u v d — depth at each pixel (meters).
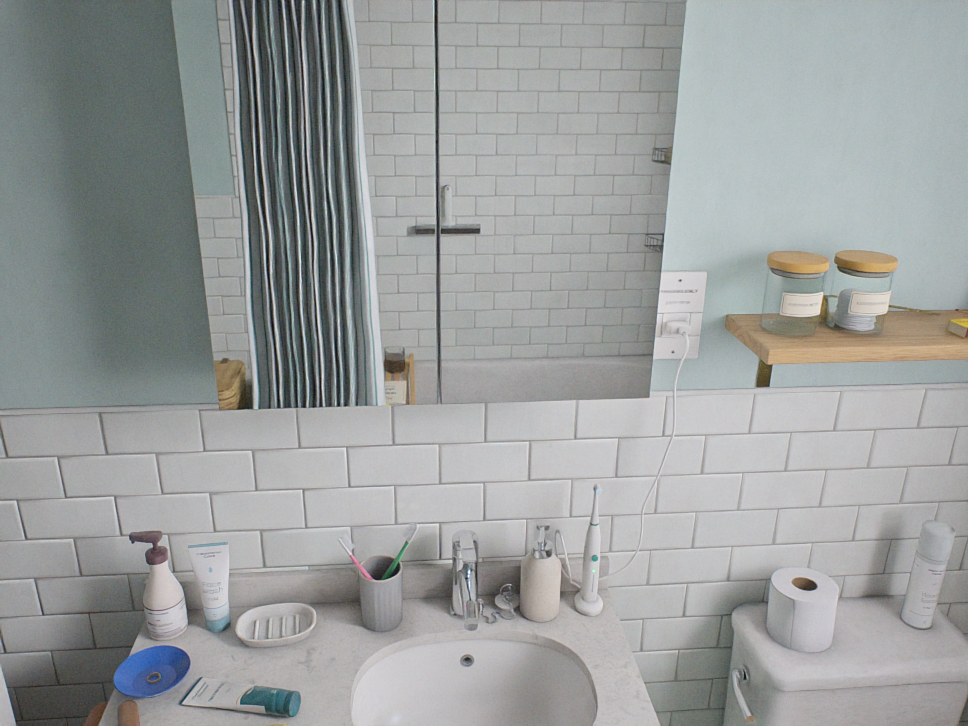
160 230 1.183
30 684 1.446
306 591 1.404
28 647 1.417
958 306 1.345
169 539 1.366
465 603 1.261
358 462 1.344
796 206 1.257
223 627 1.347
